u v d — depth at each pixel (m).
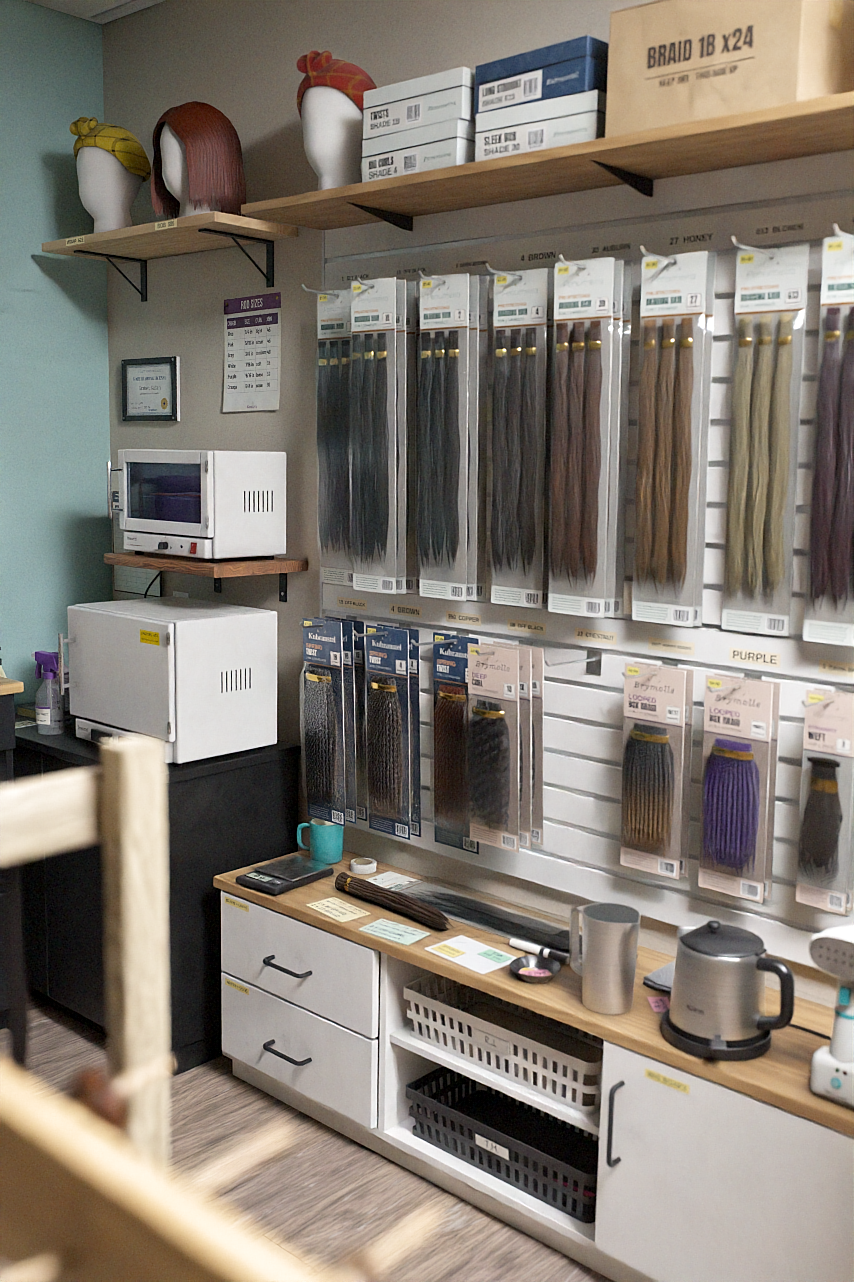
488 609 2.634
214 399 3.209
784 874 2.231
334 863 2.936
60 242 3.169
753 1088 1.940
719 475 2.240
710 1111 1.999
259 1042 2.779
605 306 2.267
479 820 2.557
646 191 2.257
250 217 3.047
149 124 3.277
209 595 3.303
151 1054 1.014
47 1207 0.531
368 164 2.462
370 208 2.572
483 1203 2.427
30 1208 0.541
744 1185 1.970
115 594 3.597
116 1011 1.002
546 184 2.327
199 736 2.858
